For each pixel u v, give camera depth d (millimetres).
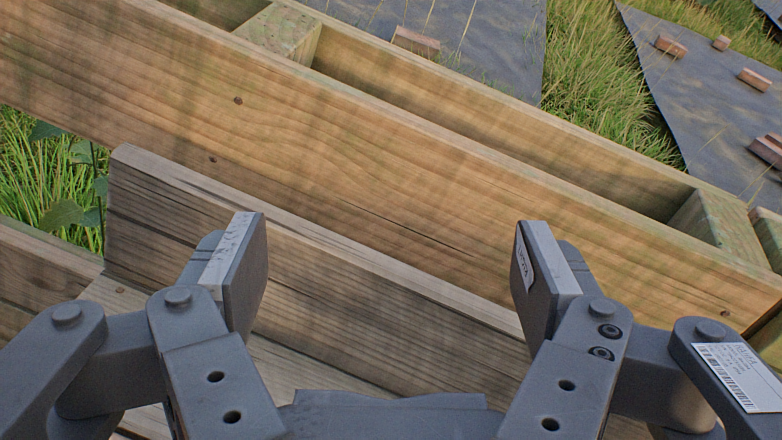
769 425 91
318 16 490
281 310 421
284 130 420
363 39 488
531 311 139
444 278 464
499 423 90
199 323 108
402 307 392
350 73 505
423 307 388
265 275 159
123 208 400
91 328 106
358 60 497
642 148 2820
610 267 423
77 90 442
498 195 411
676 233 409
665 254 407
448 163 405
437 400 96
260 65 396
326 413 91
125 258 428
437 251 450
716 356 104
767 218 489
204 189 379
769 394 96
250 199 387
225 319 125
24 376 95
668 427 115
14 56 437
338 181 435
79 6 401
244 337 137
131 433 367
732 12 6565
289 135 422
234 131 430
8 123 1613
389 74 497
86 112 451
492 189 409
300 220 388
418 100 505
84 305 112
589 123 2975
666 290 424
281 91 403
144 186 384
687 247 402
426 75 491
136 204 395
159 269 426
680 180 494
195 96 421
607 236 410
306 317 419
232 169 450
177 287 116
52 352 100
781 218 503
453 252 448
